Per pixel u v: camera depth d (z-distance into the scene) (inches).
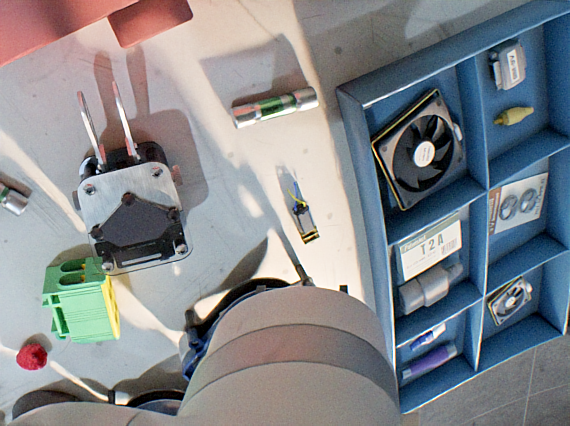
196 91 11.90
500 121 11.13
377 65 11.34
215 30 11.33
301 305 6.96
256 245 13.43
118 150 12.20
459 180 12.12
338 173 12.51
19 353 14.79
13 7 7.93
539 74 10.72
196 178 12.75
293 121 12.04
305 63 11.47
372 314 6.87
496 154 11.81
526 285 13.27
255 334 5.87
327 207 12.90
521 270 12.24
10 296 14.45
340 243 13.32
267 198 12.88
